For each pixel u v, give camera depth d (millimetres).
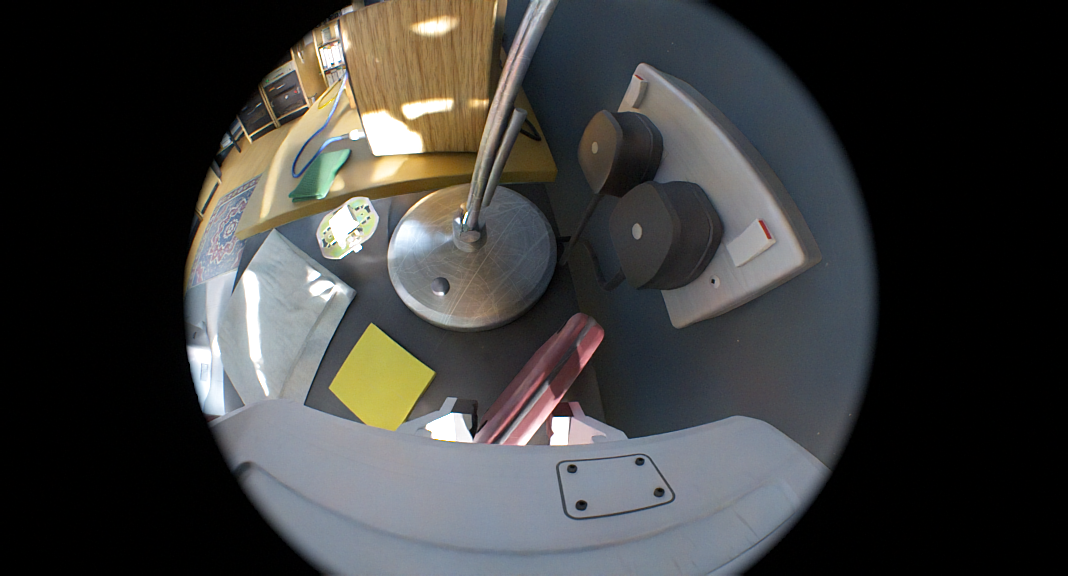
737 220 76
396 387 181
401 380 184
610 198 248
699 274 101
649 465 54
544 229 247
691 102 79
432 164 299
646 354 221
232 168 1069
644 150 107
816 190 55
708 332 145
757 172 62
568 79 270
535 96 421
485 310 208
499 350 216
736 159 68
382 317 208
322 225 206
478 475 51
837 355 52
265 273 190
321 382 174
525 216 249
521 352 218
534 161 326
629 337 249
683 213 83
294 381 164
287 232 219
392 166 290
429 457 55
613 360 287
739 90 74
